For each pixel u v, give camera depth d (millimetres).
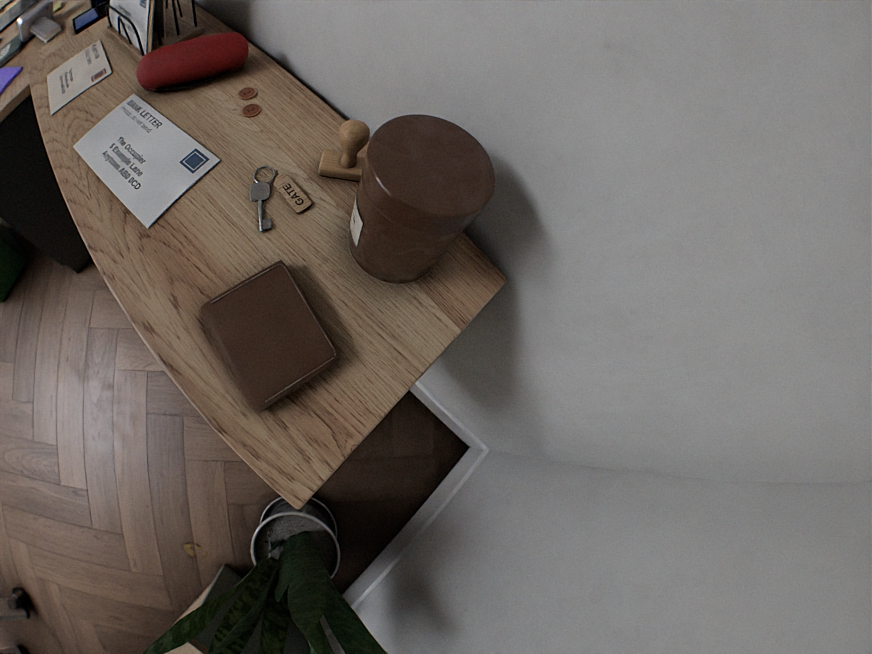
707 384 309
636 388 402
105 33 242
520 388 629
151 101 275
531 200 315
